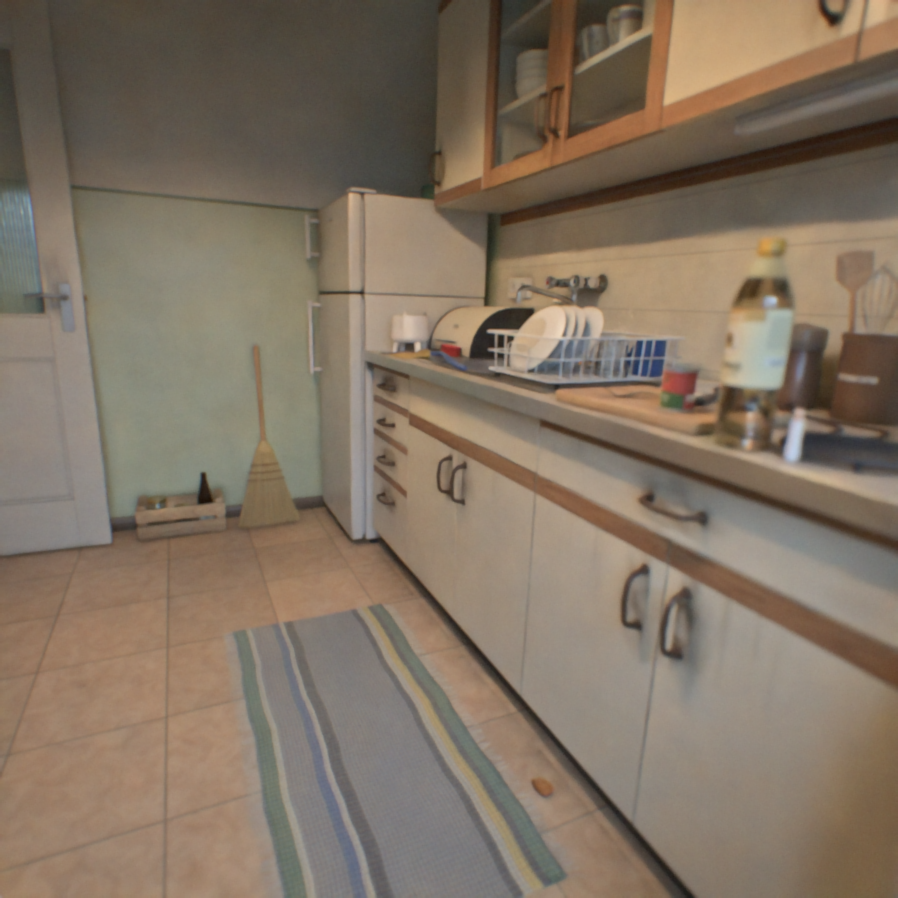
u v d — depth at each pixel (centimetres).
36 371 222.8
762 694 81.5
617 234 178.8
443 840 115.2
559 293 207.8
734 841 87.9
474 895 104.7
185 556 238.6
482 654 175.5
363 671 167.1
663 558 96.6
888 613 65.9
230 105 243.2
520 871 109.4
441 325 234.2
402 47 266.4
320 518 285.0
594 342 147.7
